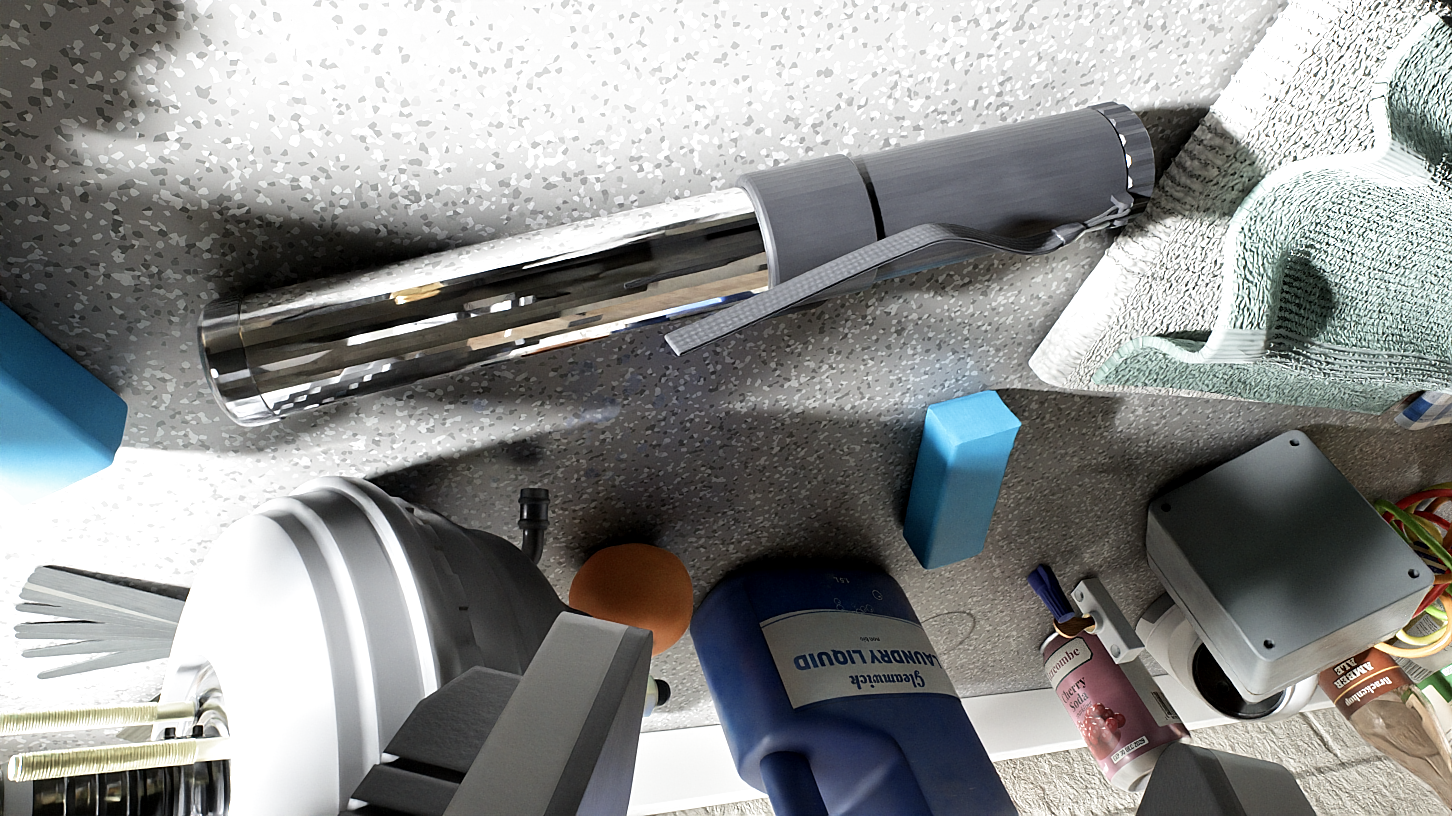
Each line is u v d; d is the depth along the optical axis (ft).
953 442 1.481
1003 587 2.097
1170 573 2.048
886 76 1.080
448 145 0.976
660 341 1.261
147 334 1.019
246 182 0.937
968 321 1.426
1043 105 1.179
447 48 0.906
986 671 2.407
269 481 1.220
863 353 1.403
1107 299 1.384
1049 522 1.952
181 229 0.949
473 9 0.888
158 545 1.238
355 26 0.866
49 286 0.948
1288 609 1.786
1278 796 0.203
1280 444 1.944
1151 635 2.454
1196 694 2.446
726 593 1.677
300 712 0.866
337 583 0.927
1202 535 1.908
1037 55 1.123
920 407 1.539
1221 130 1.229
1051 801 2.403
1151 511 1.969
